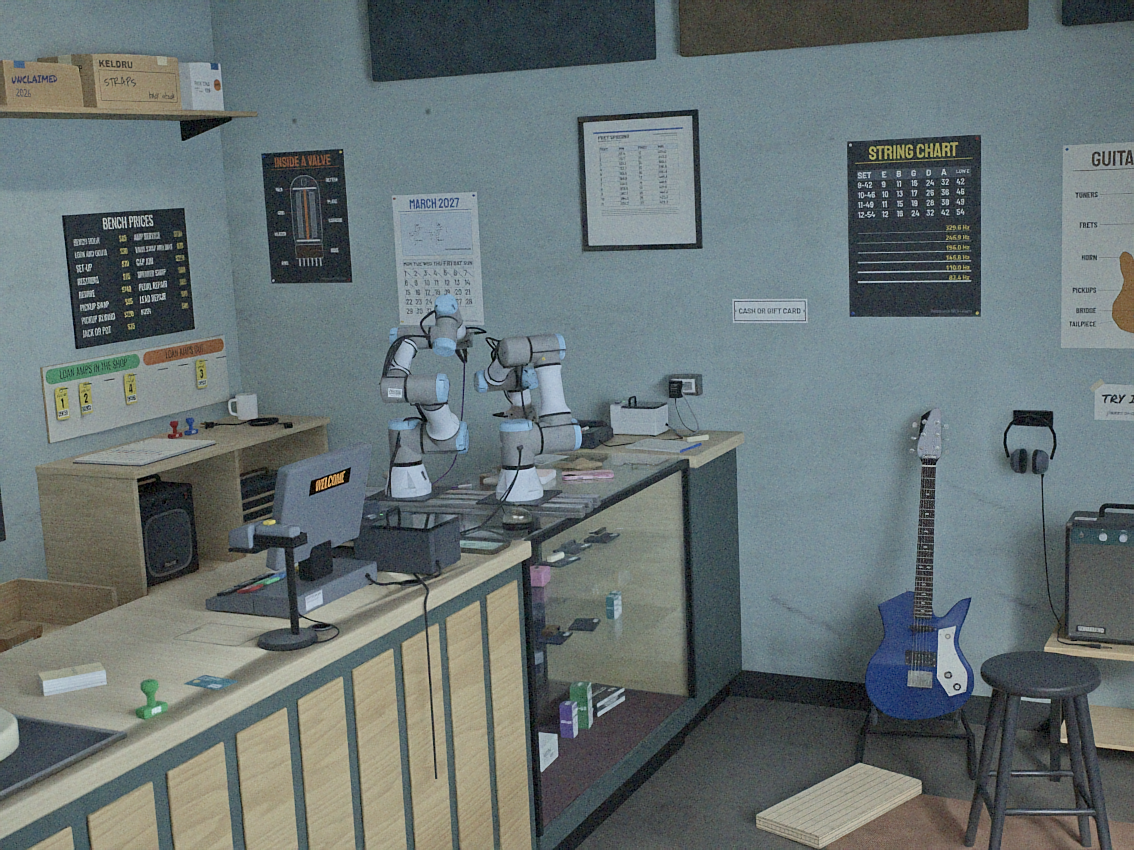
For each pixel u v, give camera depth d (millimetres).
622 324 5262
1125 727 4516
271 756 2855
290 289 5859
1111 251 4512
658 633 4896
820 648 5147
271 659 2898
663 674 4914
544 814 4021
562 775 4275
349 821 3099
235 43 5773
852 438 4968
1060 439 4675
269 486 5729
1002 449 4759
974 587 4875
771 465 5110
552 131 5252
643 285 5202
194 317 5778
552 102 5233
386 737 3214
